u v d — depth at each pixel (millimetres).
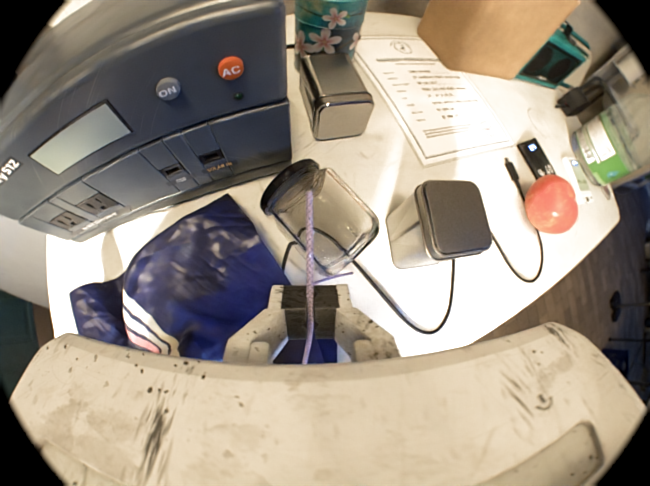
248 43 92
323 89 211
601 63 487
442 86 315
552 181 223
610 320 1146
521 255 270
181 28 69
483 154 295
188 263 178
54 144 77
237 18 76
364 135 275
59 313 182
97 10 71
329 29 204
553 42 235
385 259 246
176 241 170
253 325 77
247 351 66
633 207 1591
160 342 182
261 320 80
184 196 216
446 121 297
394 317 235
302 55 252
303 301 91
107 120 91
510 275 261
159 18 70
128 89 84
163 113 113
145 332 177
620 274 1271
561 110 384
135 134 115
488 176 288
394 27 345
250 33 87
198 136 147
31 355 461
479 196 176
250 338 71
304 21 200
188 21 69
